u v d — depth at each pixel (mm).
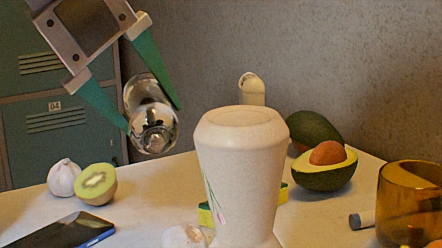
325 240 588
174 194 724
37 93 1769
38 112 1785
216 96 1301
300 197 695
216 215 420
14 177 1791
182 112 1511
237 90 1201
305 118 813
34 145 1802
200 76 1365
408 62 733
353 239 585
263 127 391
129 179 780
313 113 822
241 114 428
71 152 1869
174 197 715
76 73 448
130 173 801
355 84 844
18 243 589
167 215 667
